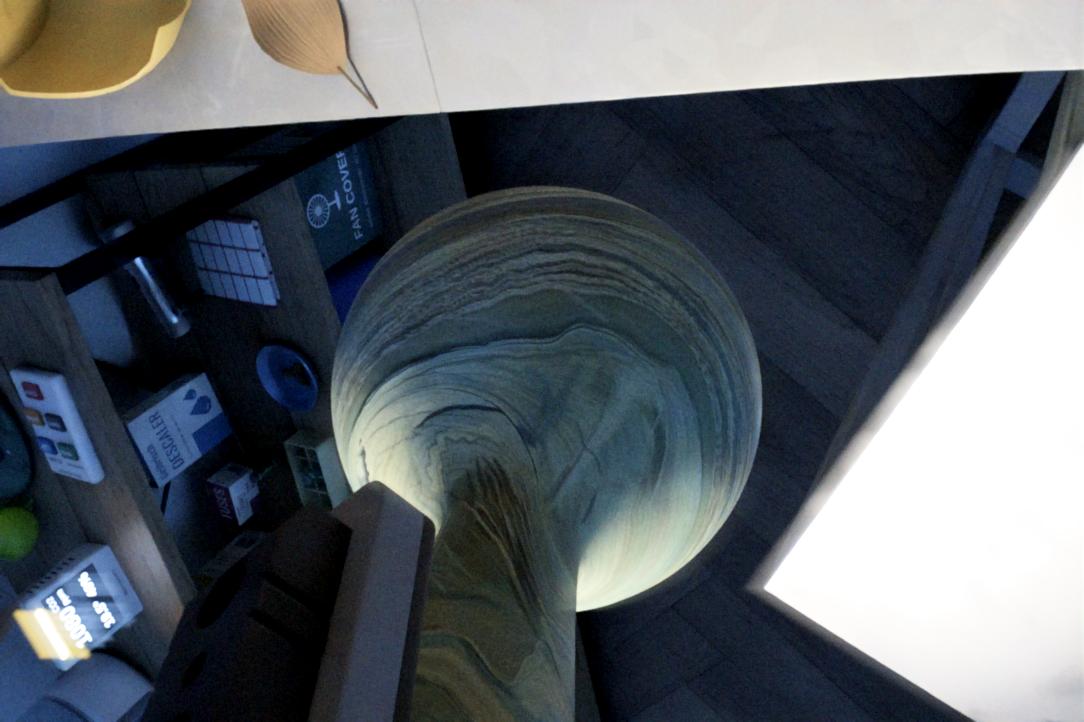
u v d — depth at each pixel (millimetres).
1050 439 448
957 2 335
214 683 74
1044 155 1177
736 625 1811
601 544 164
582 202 180
